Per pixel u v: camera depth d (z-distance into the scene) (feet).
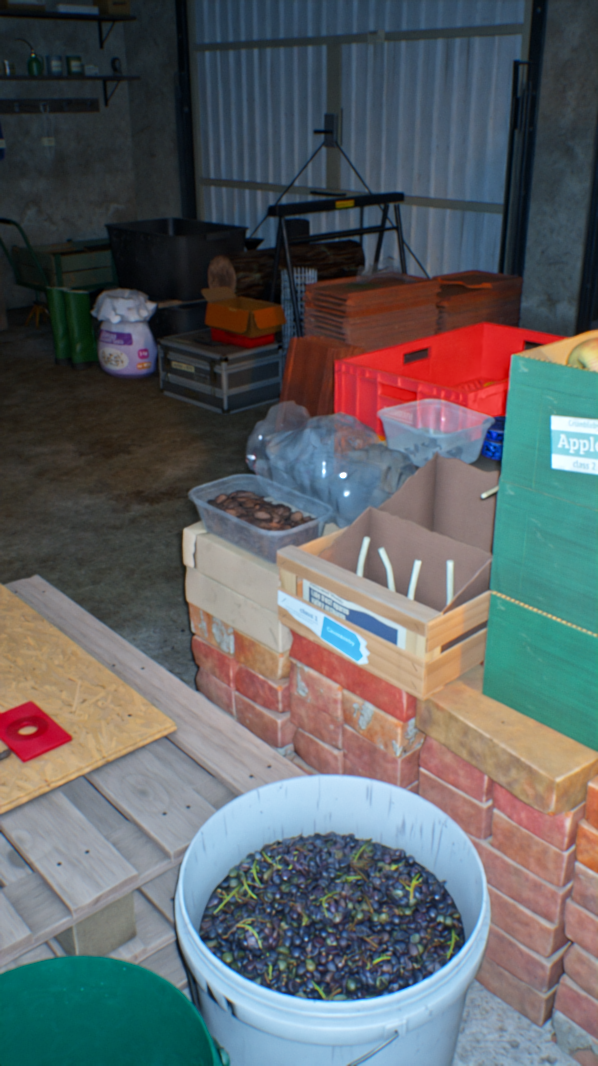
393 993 3.487
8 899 4.075
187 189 18.944
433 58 14.328
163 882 4.640
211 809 4.503
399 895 3.805
